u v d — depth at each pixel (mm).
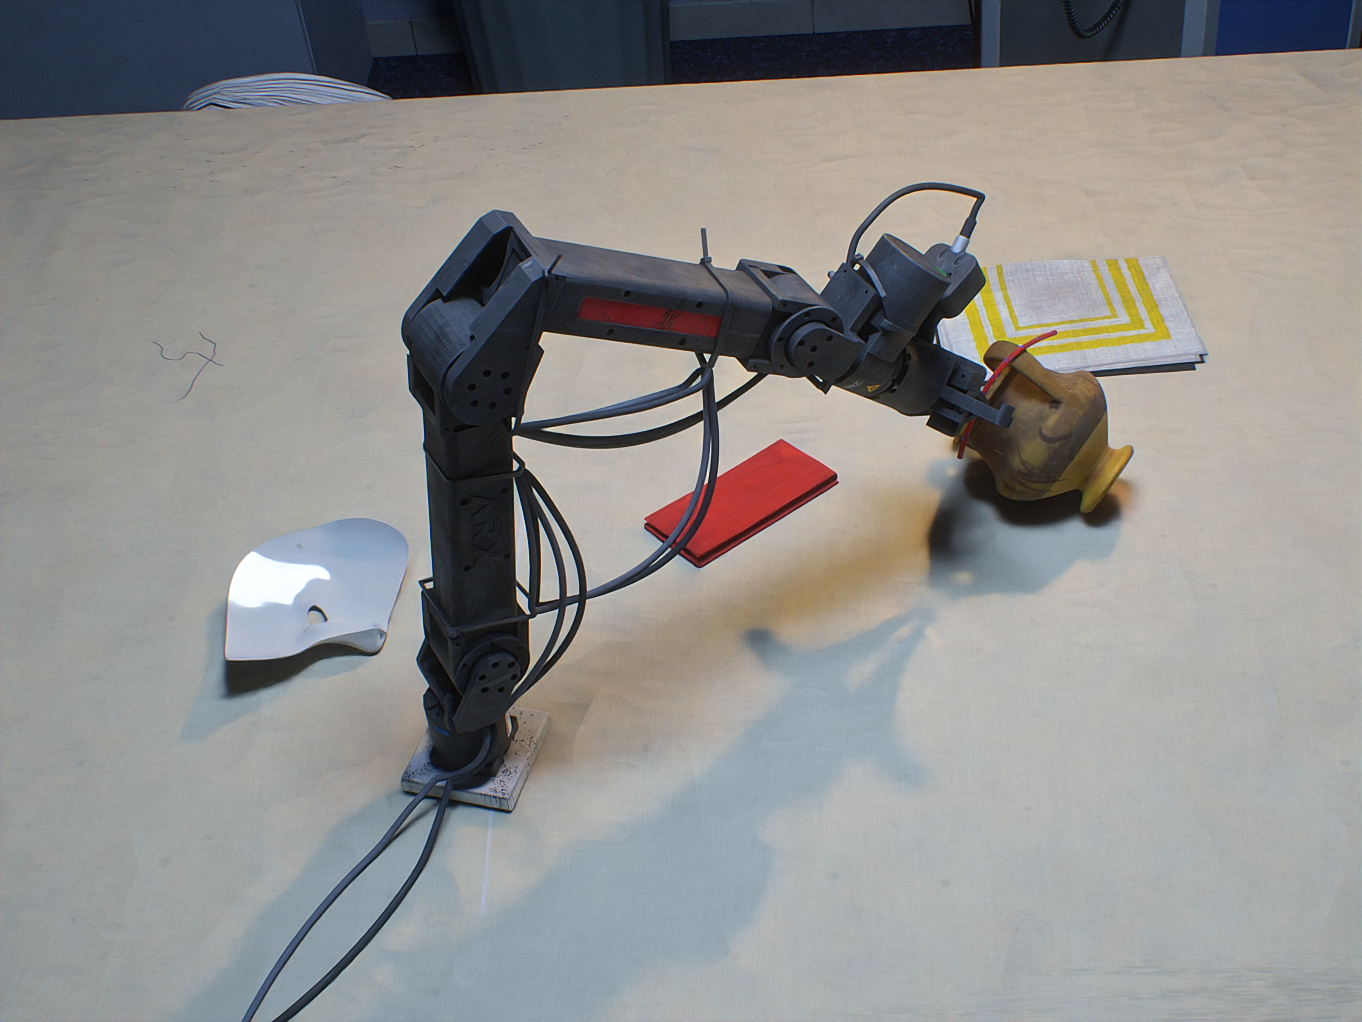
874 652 1624
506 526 1407
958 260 1537
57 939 1482
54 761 1610
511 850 1508
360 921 1472
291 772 1582
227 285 2068
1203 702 1558
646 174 2153
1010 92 2213
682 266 1393
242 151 2252
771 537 1731
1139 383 1839
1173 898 1430
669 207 2105
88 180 2233
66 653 1697
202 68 3561
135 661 1684
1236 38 3184
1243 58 2226
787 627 1652
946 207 2065
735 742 1567
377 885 1495
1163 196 2048
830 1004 1389
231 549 1775
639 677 1625
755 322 1405
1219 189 2049
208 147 2264
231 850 1530
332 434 1880
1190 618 1624
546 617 1683
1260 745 1523
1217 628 1613
